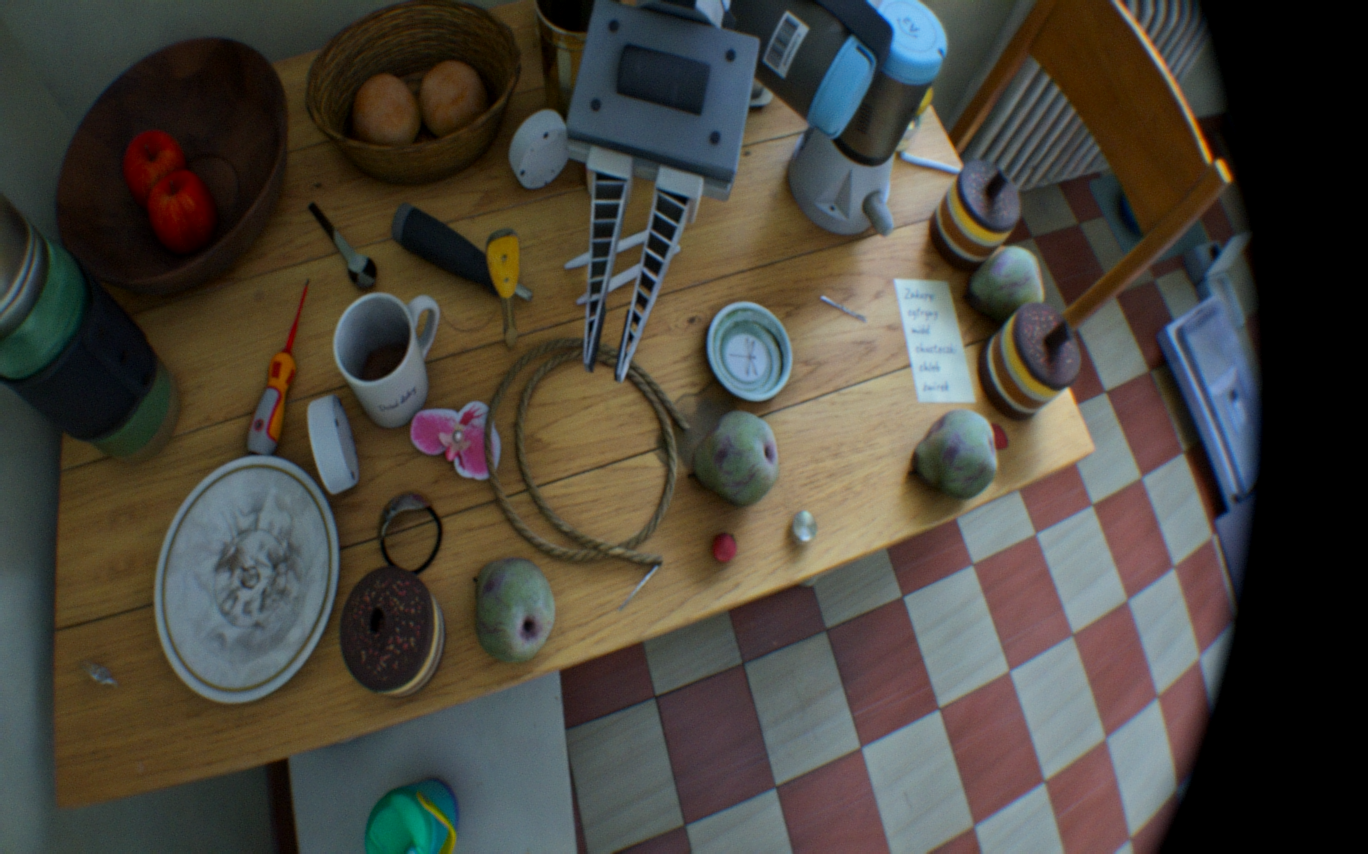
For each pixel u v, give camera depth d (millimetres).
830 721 1264
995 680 1286
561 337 718
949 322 729
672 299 737
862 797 1211
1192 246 1704
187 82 790
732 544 615
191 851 835
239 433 674
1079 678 1280
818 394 696
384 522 616
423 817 608
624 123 382
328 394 691
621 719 1267
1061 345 624
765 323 709
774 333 704
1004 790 1206
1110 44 811
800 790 1219
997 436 654
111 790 546
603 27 394
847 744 1248
